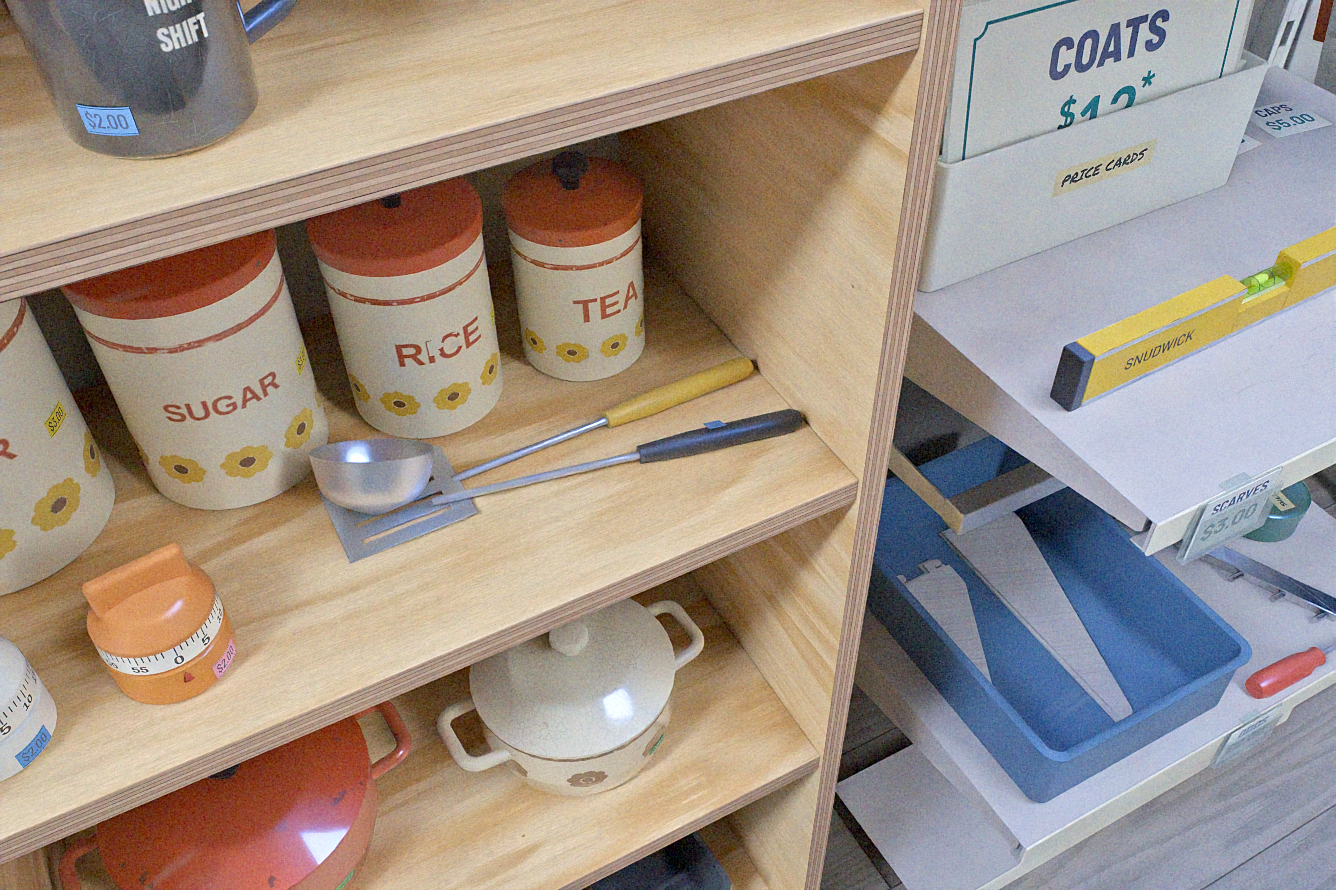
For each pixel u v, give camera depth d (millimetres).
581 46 539
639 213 794
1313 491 1890
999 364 916
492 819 983
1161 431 860
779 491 779
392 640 695
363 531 754
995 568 1341
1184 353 913
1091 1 906
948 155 920
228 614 710
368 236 722
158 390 697
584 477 790
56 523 717
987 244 978
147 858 853
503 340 896
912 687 1238
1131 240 1035
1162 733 1180
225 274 666
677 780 1007
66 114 459
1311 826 1477
